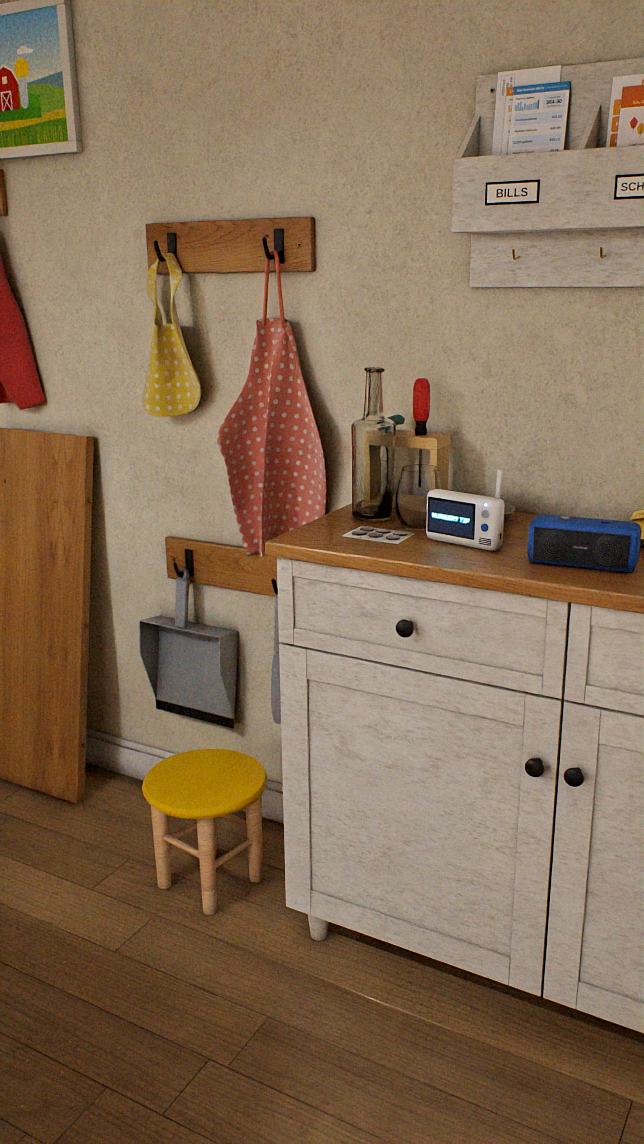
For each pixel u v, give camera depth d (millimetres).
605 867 1480
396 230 1760
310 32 1740
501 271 1674
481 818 1568
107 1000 1733
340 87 1740
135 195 2021
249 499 2039
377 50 1689
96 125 2023
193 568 2191
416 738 1589
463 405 1787
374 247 1790
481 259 1685
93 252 2116
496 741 1515
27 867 2123
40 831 2259
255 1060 1597
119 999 1735
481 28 1594
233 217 1920
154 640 2302
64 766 2370
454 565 1467
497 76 1591
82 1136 1461
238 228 1900
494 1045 1621
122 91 1969
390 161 1731
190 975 1791
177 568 2149
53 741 2379
